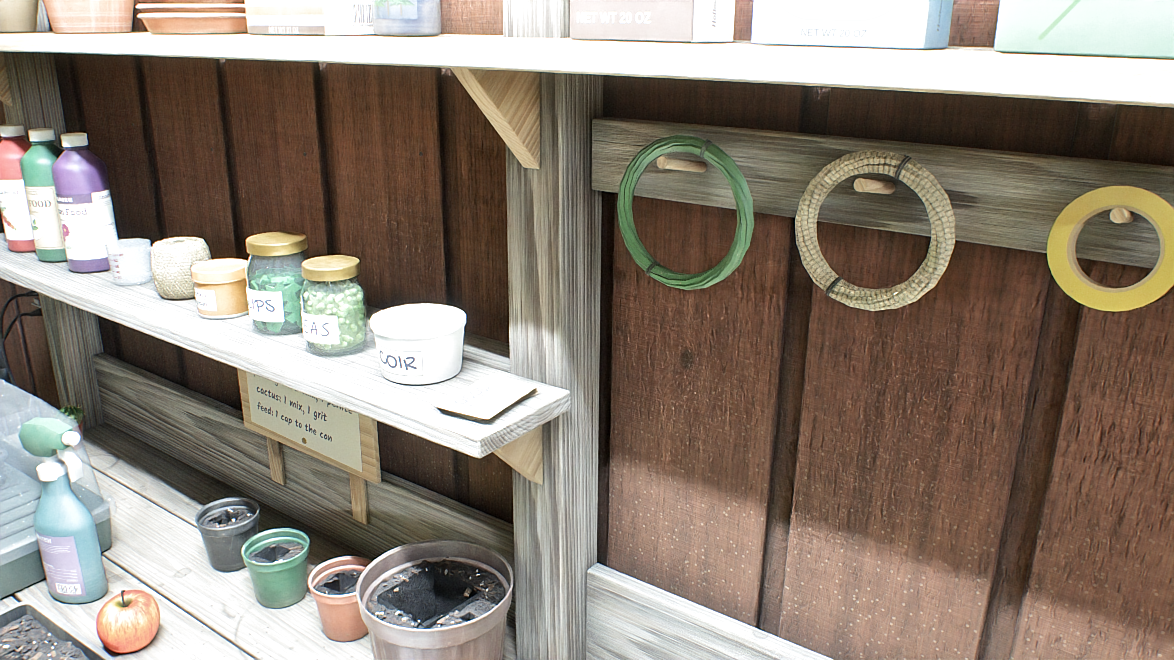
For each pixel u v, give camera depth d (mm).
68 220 1277
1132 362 682
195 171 1372
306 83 1165
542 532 987
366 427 1178
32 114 1490
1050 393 734
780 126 800
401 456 1251
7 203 1391
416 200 1100
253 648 1094
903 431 807
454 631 905
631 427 993
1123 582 727
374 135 1114
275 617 1152
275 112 1219
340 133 1151
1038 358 732
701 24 642
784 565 934
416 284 1140
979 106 699
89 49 1022
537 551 1000
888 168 669
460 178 1047
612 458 1021
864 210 729
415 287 1143
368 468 1199
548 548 988
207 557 1279
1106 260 634
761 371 877
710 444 936
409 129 1076
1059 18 504
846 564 878
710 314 895
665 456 975
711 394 919
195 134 1346
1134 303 584
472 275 1076
